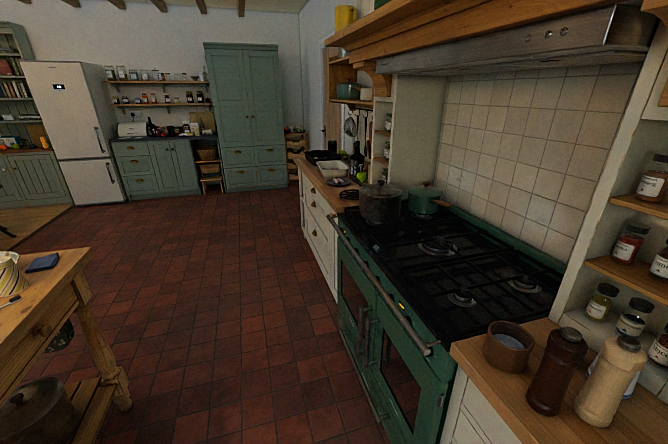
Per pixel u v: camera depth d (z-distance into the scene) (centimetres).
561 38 60.4
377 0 103.5
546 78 104.9
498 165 129.6
